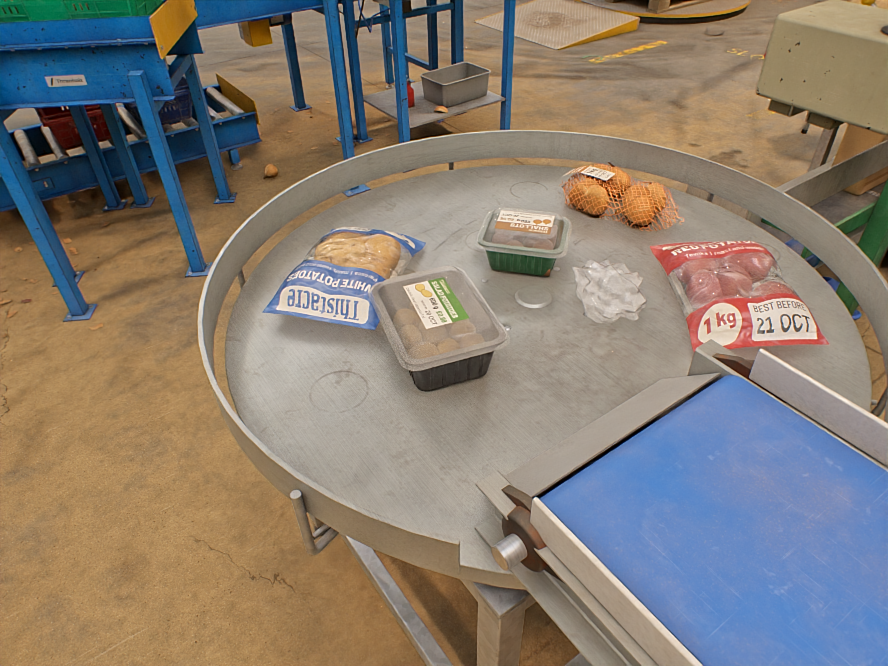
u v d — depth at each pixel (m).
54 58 1.984
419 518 0.708
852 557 0.559
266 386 0.874
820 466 0.635
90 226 2.731
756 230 1.158
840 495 0.608
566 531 0.539
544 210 1.230
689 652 0.462
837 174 1.689
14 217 2.803
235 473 1.705
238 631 1.378
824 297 1.001
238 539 1.551
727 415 0.689
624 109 3.621
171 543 1.546
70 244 2.621
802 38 1.440
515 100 3.763
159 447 1.779
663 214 1.138
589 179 1.198
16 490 1.676
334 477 0.754
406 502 0.725
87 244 2.618
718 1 5.141
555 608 0.614
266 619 1.397
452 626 1.377
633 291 1.023
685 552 0.566
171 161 2.177
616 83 3.951
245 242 1.081
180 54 2.439
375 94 3.289
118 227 2.719
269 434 0.807
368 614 1.401
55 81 2.026
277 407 0.843
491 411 0.830
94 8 1.969
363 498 0.730
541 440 0.790
